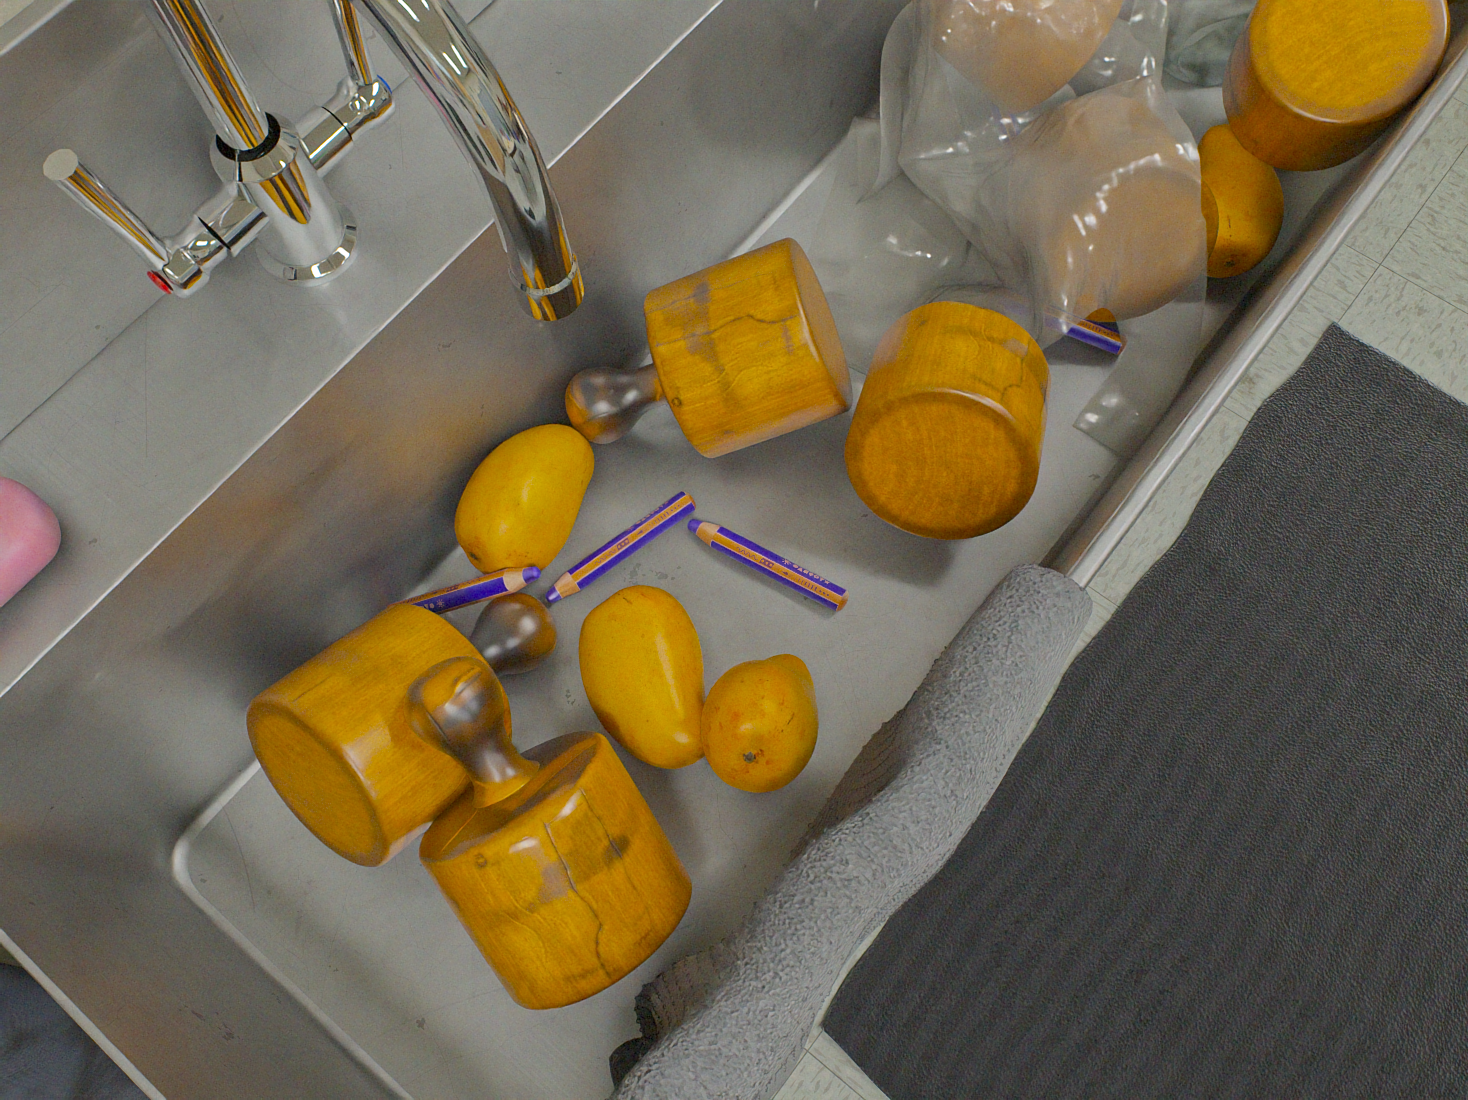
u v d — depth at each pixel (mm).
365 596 751
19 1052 840
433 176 668
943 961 1322
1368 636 1443
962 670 554
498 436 770
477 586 742
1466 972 1304
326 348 629
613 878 610
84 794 648
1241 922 1328
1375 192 644
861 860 517
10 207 542
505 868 593
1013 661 546
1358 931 1323
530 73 692
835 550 792
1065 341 844
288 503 650
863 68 882
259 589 669
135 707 642
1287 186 887
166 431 614
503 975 625
